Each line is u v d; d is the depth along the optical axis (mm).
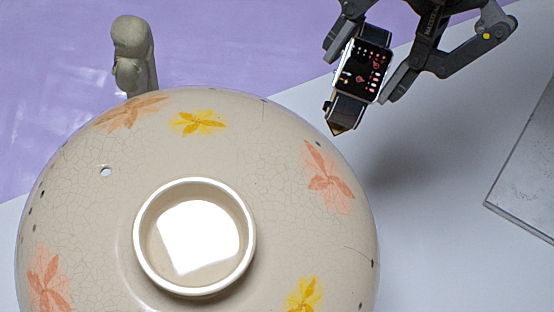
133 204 747
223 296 733
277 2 1007
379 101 734
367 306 767
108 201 749
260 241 741
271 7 1006
